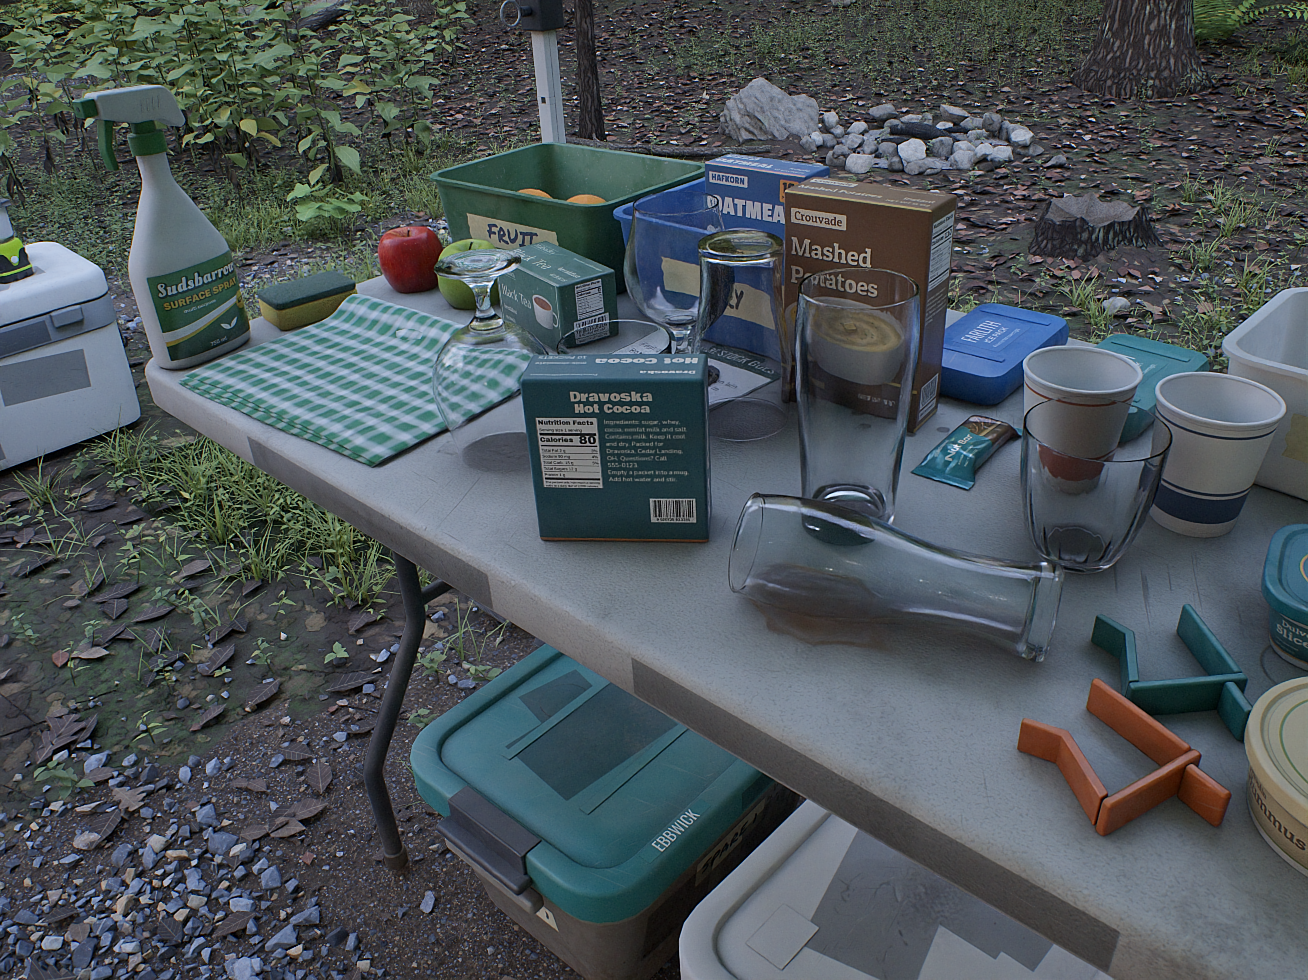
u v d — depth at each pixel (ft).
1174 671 1.892
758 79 16.496
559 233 3.676
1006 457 2.610
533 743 3.999
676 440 2.210
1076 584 2.138
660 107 19.607
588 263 3.336
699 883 3.938
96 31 17.612
